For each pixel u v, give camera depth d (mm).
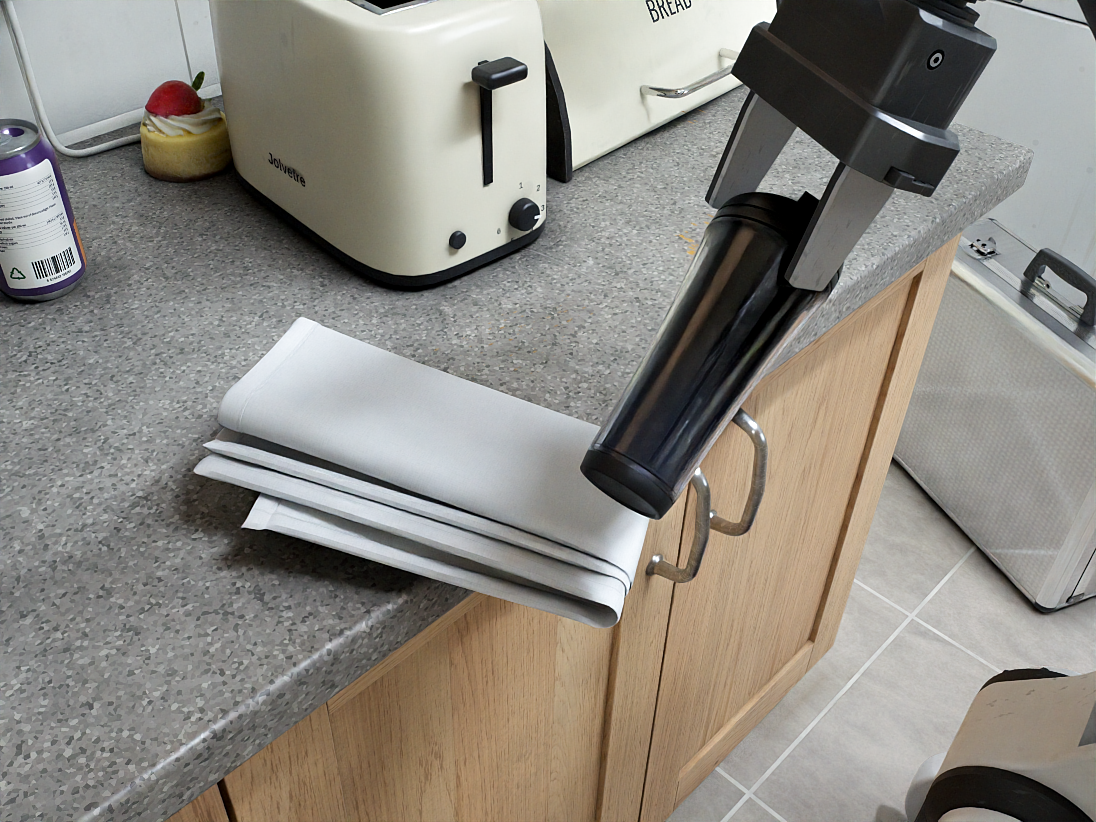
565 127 884
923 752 1533
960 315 1729
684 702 1122
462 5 701
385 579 574
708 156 957
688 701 1130
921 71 425
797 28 467
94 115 963
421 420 595
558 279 800
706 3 993
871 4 432
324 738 647
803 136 991
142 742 496
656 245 839
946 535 1860
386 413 591
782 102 469
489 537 557
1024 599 1753
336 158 741
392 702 702
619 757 1054
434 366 716
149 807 491
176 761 492
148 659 531
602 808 1091
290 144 783
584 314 766
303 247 827
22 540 590
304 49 714
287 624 550
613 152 959
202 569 577
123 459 641
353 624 551
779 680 1362
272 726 532
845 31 444
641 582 888
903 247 852
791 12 470
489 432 601
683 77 985
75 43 921
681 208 885
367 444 561
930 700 1600
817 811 1460
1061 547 1636
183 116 886
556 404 688
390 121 697
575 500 574
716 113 1025
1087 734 797
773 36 478
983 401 1725
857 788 1487
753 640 1225
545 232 851
